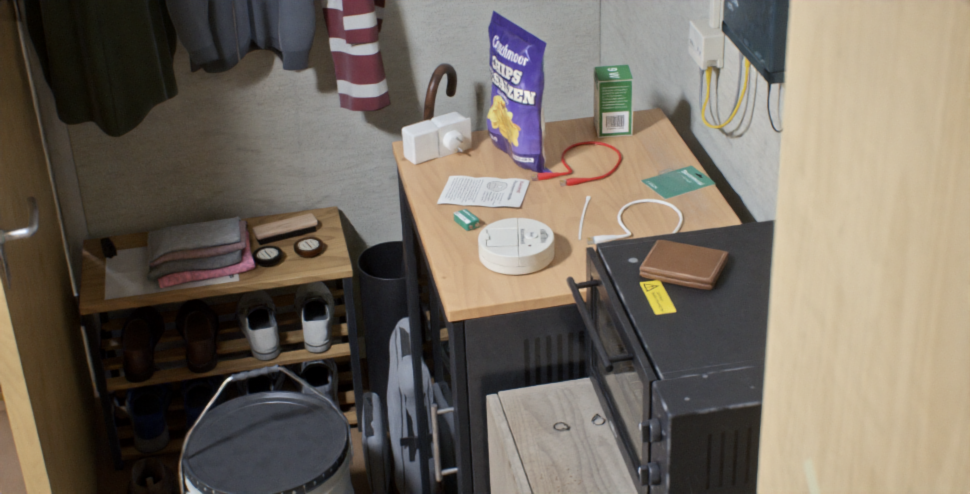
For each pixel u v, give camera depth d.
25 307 2.667
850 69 0.810
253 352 3.487
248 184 3.582
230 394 3.708
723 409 1.922
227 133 3.506
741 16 2.464
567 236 2.519
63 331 3.252
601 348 2.071
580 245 2.492
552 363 2.429
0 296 2.427
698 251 2.218
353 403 3.717
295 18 3.231
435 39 3.502
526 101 2.645
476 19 3.499
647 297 2.148
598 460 2.245
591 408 2.355
